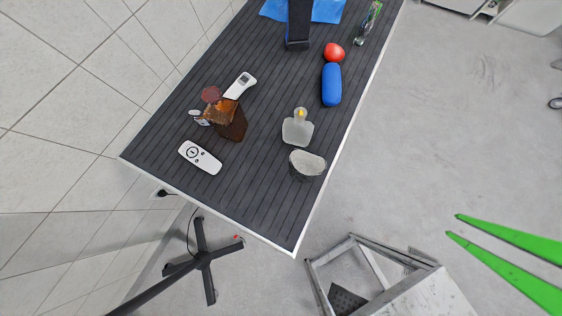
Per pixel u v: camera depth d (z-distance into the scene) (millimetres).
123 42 505
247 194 494
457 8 1829
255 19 698
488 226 152
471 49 1745
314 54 645
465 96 1581
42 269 575
